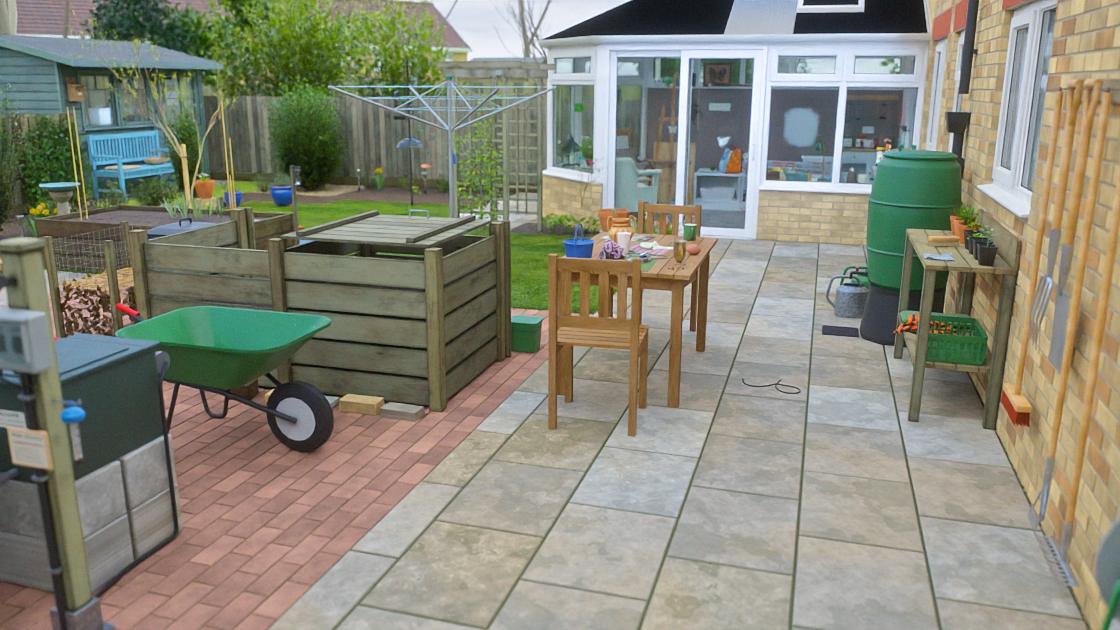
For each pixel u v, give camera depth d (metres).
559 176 10.770
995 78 5.138
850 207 9.402
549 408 4.356
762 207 9.672
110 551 3.007
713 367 5.347
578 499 3.641
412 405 4.550
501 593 2.966
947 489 3.739
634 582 3.034
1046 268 3.670
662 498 3.653
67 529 2.597
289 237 4.654
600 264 4.127
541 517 3.487
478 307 5.052
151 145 13.940
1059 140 3.619
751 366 5.369
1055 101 3.392
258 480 3.794
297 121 13.389
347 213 11.532
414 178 14.395
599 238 5.501
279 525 3.410
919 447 4.175
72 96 12.272
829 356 5.578
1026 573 3.093
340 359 4.725
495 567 3.126
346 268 4.580
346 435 4.288
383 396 4.702
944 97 7.373
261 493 3.676
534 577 3.062
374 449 4.127
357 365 4.703
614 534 3.358
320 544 3.272
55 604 2.877
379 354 4.647
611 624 2.795
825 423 4.475
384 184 14.568
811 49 9.183
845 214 9.434
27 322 2.334
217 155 15.375
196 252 4.833
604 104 9.939
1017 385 3.677
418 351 4.573
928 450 4.140
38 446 2.474
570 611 2.863
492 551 3.233
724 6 9.948
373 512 3.519
